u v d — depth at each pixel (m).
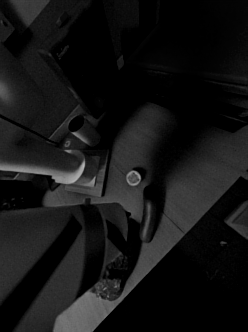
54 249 0.051
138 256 0.222
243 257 0.675
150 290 0.795
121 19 0.272
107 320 0.447
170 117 0.297
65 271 0.052
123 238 0.103
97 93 0.250
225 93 0.260
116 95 0.296
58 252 0.052
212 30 0.172
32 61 0.267
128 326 0.484
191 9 0.210
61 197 0.360
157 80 0.362
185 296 0.717
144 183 0.266
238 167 0.205
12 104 0.102
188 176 0.234
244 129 0.221
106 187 0.305
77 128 0.332
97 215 0.089
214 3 0.190
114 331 0.435
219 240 0.740
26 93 0.105
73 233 0.062
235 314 0.619
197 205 0.211
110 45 0.203
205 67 0.155
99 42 0.186
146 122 0.324
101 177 0.305
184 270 0.759
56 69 0.188
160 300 0.757
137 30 0.265
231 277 0.668
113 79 0.246
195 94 0.250
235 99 0.247
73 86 0.205
